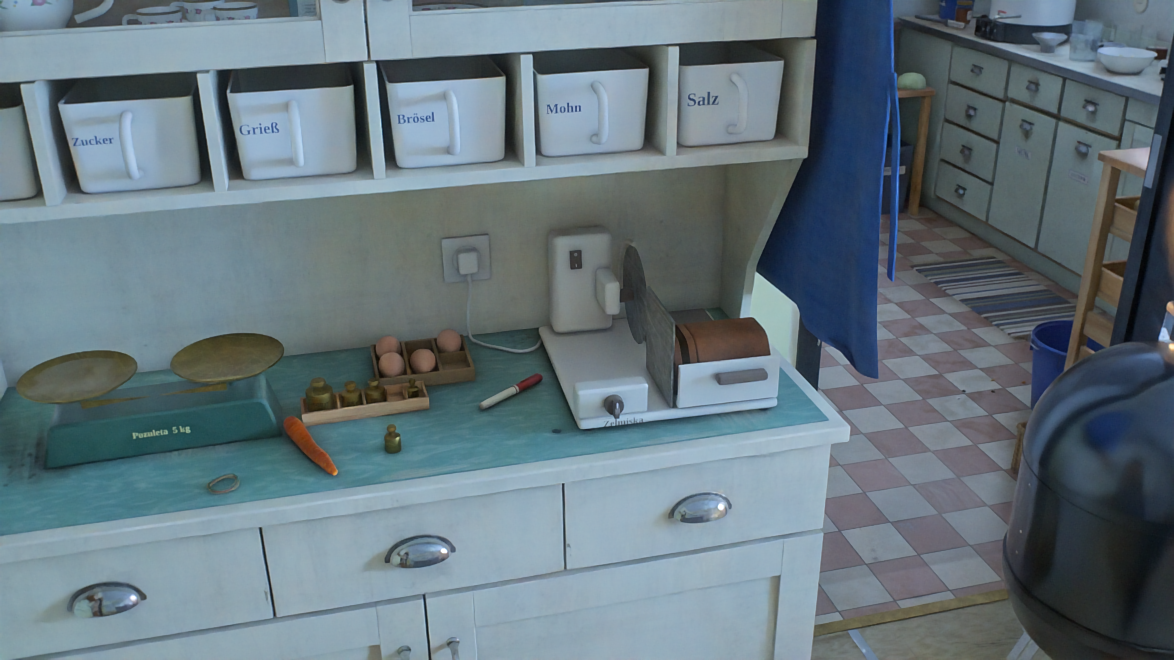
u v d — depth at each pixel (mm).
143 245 1742
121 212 1432
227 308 1819
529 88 1503
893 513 2936
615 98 1573
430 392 1749
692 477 1632
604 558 1652
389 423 1657
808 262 1758
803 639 1829
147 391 1609
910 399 3528
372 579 1562
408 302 1897
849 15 1569
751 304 2100
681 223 1968
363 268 1851
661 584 1702
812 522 1728
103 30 1341
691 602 1743
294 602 1545
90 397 1486
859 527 2878
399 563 1538
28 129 1415
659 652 1769
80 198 1434
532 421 1660
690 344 1640
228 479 1515
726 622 1780
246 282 1809
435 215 1845
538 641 1696
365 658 1626
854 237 1623
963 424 3375
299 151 1442
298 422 1608
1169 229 2360
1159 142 2359
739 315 1960
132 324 1789
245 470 1536
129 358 1596
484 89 1519
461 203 1848
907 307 4214
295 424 1602
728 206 1953
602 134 1540
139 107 1413
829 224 1694
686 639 1773
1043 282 4439
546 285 1950
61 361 1596
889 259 1561
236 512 1445
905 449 3241
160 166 1454
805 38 1590
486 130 1546
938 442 3277
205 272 1785
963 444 3264
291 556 1513
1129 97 3848
